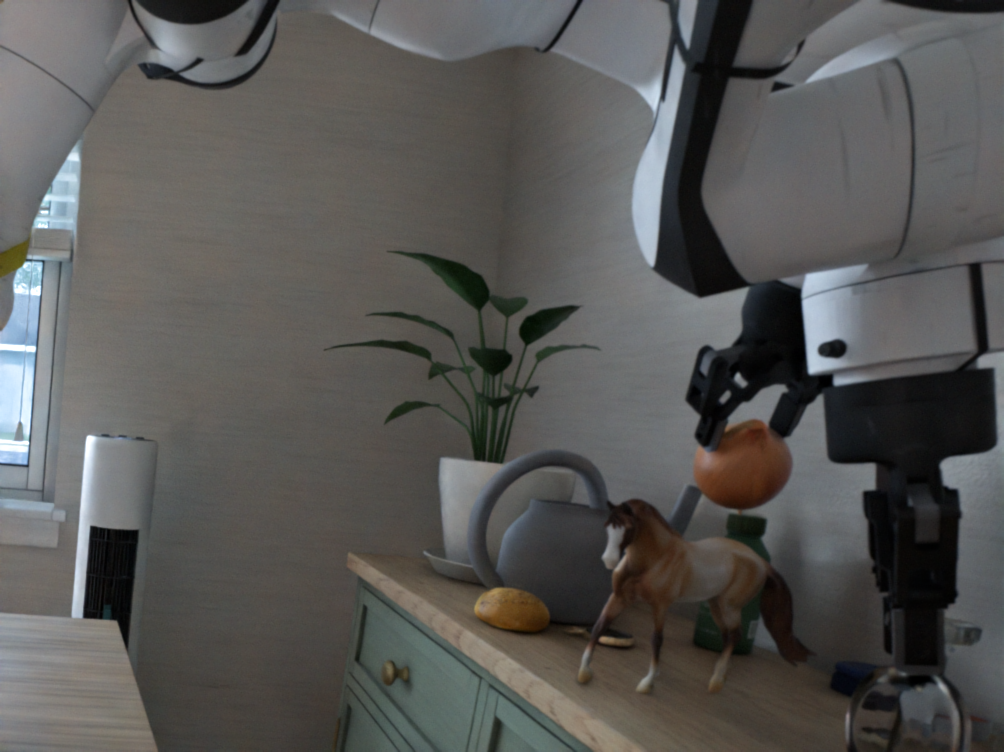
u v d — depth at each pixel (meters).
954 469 0.626
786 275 0.389
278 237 1.610
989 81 0.311
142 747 0.605
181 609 1.744
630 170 1.128
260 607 1.735
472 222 1.583
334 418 1.664
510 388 1.155
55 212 1.750
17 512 1.692
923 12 0.427
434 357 1.633
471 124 1.550
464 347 1.626
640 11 0.564
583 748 0.591
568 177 1.312
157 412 1.679
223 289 1.632
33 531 1.720
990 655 0.587
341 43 1.537
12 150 0.618
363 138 1.567
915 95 0.324
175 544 1.722
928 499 0.393
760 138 0.357
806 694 0.640
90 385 1.677
